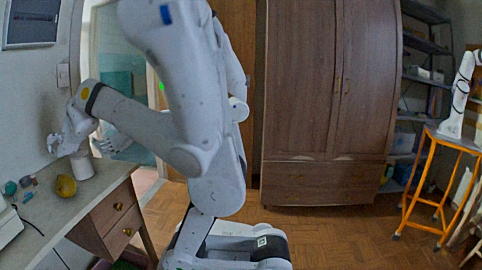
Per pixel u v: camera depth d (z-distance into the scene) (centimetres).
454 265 55.8
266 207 154.8
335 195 139.8
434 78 118.6
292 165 134.9
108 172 60.7
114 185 54.9
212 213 50.5
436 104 148.1
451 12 93.6
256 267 59.0
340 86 115.1
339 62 110.4
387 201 152.2
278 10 105.1
